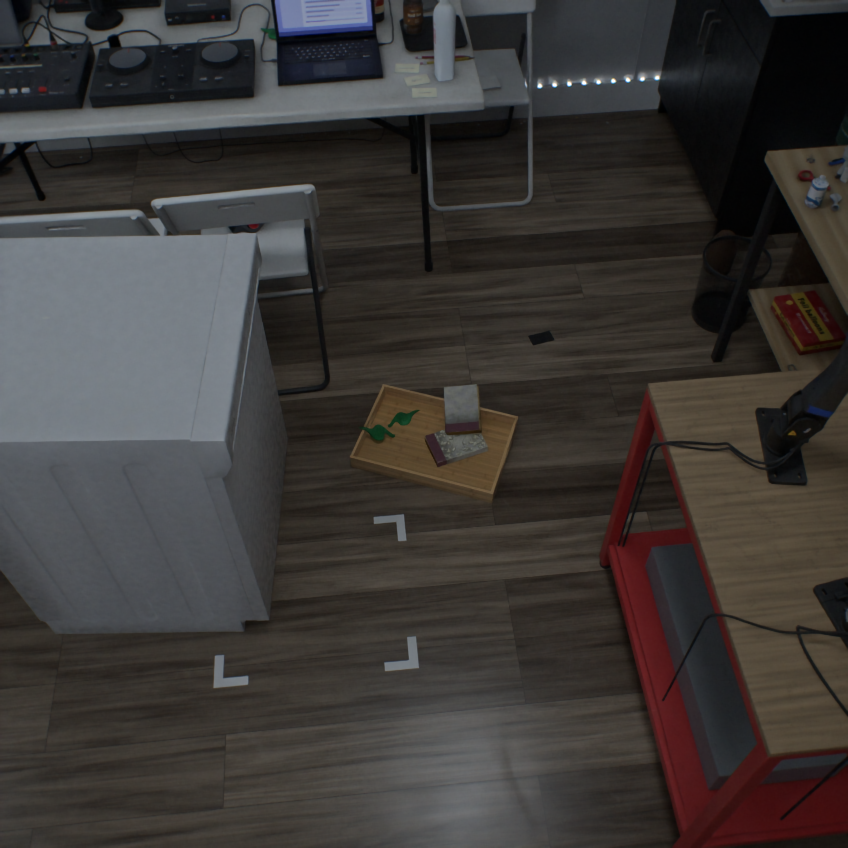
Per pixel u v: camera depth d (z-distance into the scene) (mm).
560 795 2203
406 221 3513
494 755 2264
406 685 2377
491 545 2630
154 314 1996
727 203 3294
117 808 2198
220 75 2739
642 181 3644
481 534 2653
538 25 3609
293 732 2306
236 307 2007
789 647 1606
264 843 2146
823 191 2254
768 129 3057
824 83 2937
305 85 2775
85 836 2160
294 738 2296
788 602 1659
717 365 3041
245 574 2221
